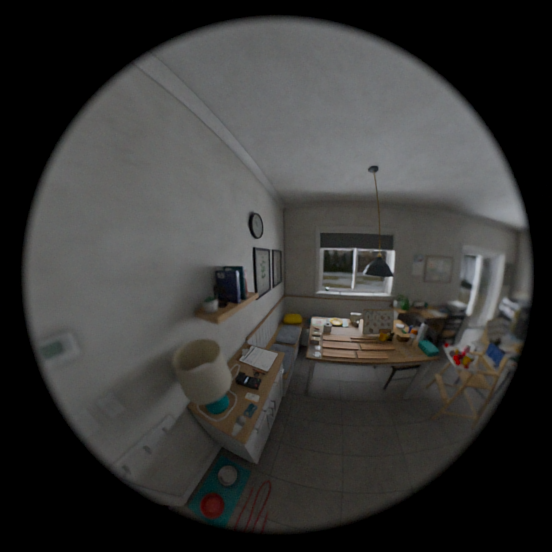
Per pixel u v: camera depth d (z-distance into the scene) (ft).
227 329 3.014
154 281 1.381
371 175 3.539
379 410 2.665
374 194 4.916
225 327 2.942
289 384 4.601
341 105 1.316
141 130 0.696
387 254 6.424
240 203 3.325
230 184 2.793
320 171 3.895
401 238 5.600
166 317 1.539
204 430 1.702
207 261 2.392
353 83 0.806
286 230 7.852
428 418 1.539
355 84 0.813
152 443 0.665
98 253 0.683
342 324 5.240
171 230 1.583
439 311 4.470
